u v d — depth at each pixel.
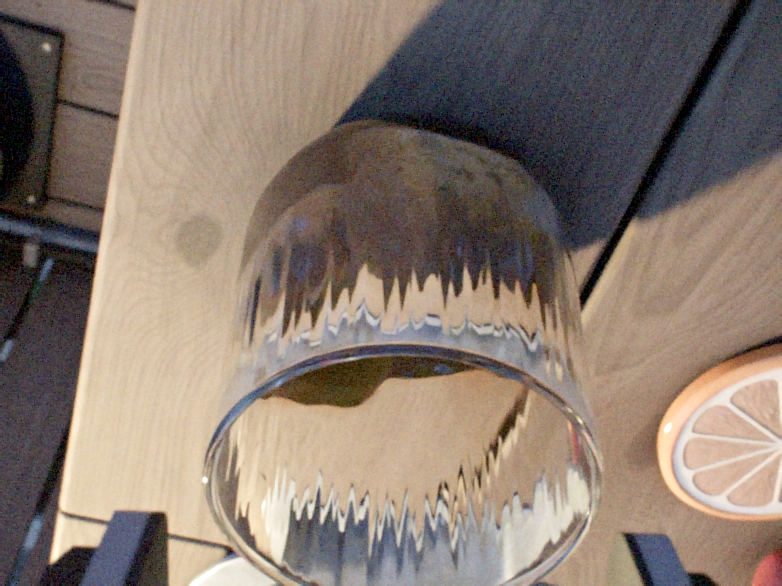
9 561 0.948
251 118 0.258
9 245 1.249
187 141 0.262
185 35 0.244
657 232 0.278
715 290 0.290
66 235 1.328
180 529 0.360
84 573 0.129
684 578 0.130
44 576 0.128
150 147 0.263
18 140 1.219
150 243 0.282
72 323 1.213
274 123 0.258
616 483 0.342
